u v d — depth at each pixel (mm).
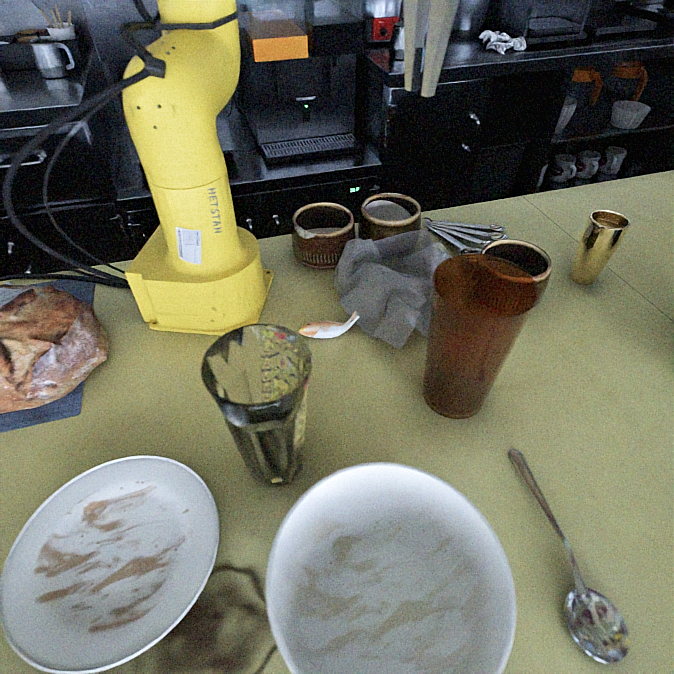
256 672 318
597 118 1991
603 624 336
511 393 488
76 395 487
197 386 496
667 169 2082
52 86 1325
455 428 457
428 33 358
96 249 1525
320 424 461
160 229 578
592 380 500
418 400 481
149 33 1292
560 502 403
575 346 536
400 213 697
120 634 320
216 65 438
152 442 447
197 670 318
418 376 504
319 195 1620
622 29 1680
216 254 508
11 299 469
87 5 1215
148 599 341
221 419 465
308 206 652
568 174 2022
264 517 394
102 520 384
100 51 1288
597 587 355
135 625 324
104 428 458
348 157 1637
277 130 1650
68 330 481
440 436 450
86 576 353
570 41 1656
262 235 1668
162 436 452
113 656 310
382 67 1451
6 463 432
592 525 389
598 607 342
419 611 336
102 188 1402
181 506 386
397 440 447
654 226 717
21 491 412
